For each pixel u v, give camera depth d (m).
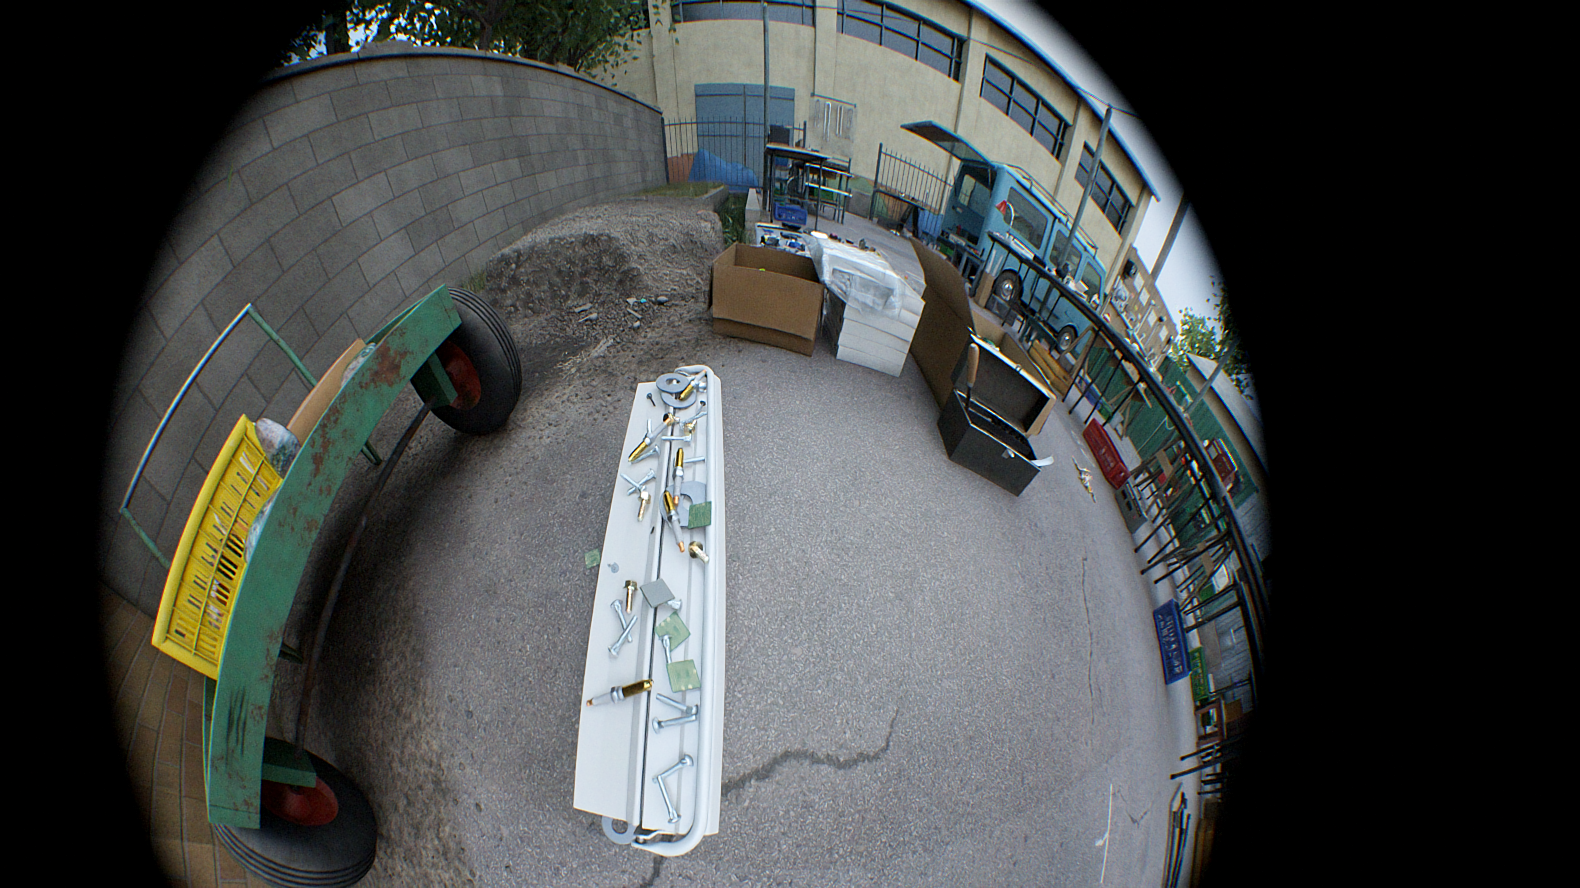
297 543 0.166
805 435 0.624
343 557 0.330
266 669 0.103
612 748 0.266
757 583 0.489
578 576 0.516
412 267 0.897
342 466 0.230
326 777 0.237
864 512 0.532
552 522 0.569
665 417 0.416
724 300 0.723
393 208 0.554
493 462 0.673
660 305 0.970
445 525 0.600
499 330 0.489
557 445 0.664
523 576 0.523
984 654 0.381
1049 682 0.309
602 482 0.601
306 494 0.175
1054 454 0.611
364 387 0.238
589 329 0.932
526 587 0.513
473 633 0.480
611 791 0.248
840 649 0.431
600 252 0.903
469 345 0.465
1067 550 0.429
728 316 0.756
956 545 0.484
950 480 0.557
